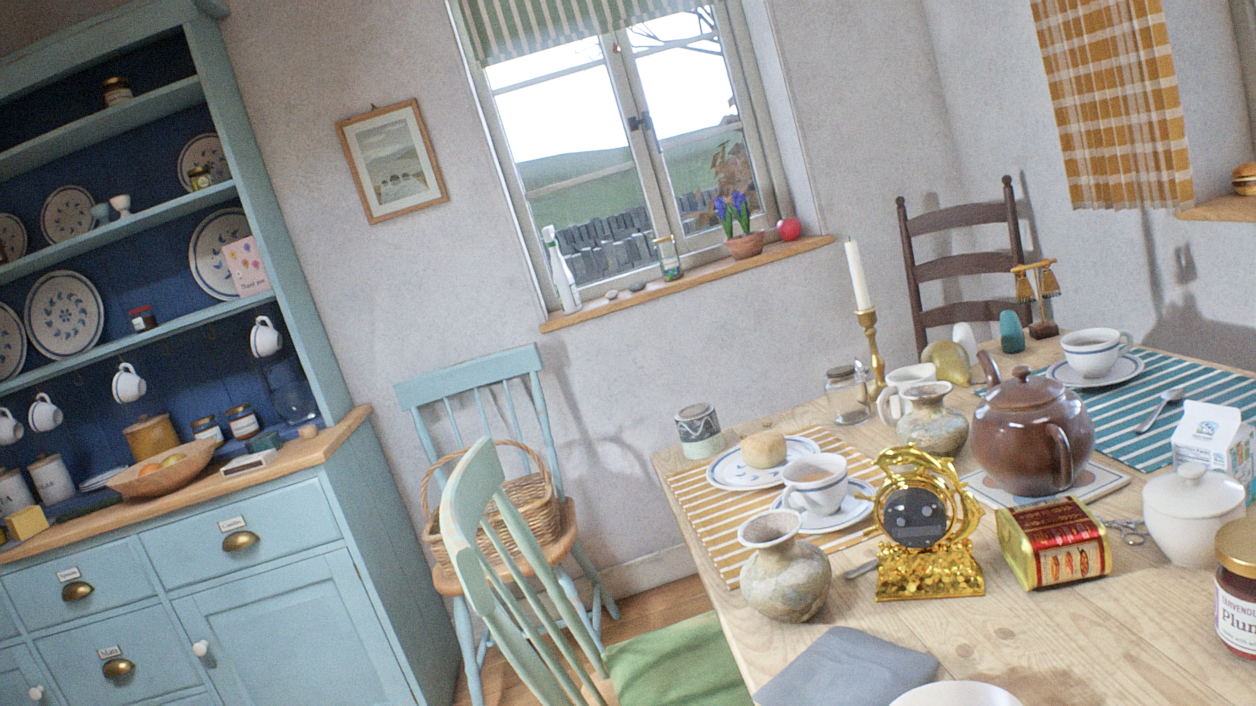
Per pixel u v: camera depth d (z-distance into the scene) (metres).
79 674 1.688
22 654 1.659
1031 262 2.017
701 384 2.245
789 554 0.727
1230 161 1.386
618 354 2.193
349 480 1.812
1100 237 1.704
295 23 1.903
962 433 0.945
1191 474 0.611
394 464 2.166
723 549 0.930
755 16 2.164
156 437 1.911
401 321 2.090
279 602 1.728
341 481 1.758
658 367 2.217
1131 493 0.768
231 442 2.017
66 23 1.811
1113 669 0.545
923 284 2.281
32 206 1.876
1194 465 0.617
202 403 2.044
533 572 1.756
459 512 0.933
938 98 2.174
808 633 0.721
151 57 1.852
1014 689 0.564
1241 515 0.588
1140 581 0.631
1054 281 1.299
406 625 1.875
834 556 0.842
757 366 2.258
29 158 1.757
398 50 1.954
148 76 1.861
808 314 2.248
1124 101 1.346
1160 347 1.608
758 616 0.774
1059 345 1.264
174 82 1.874
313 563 1.716
